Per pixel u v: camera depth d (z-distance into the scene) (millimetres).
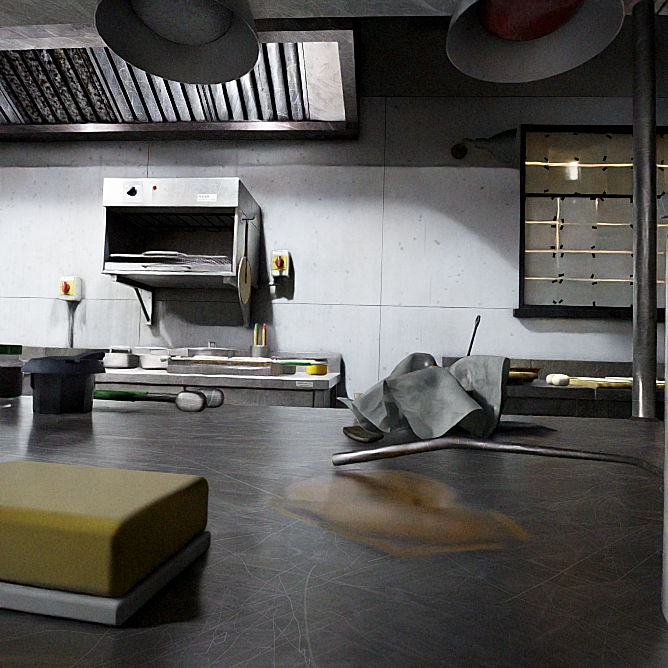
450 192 2512
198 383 1817
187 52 616
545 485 340
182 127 2504
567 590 182
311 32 1730
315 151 2570
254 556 205
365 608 165
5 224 2674
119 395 717
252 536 228
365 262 2527
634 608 169
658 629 156
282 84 2313
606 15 510
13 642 138
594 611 167
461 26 554
